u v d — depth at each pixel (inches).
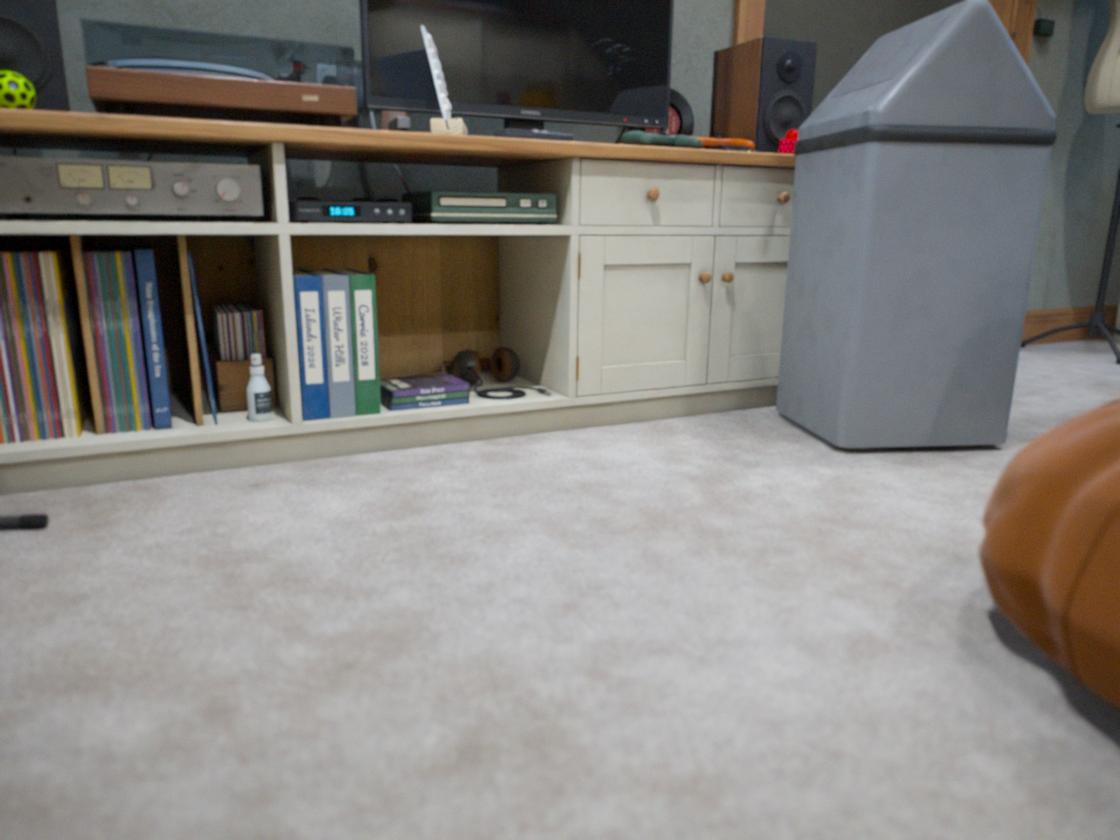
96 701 30.09
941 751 27.72
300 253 70.79
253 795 25.27
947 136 57.60
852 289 60.52
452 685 31.35
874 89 59.67
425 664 32.82
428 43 58.27
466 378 71.88
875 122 57.26
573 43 69.07
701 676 32.15
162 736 28.10
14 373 52.20
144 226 51.53
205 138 51.63
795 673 32.43
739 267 73.39
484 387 72.23
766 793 25.59
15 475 52.15
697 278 71.33
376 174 75.03
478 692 30.91
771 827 24.15
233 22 67.18
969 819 24.56
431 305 77.12
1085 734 28.72
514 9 66.19
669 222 68.76
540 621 36.44
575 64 69.58
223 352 61.71
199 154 64.76
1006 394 63.48
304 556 43.19
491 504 51.39
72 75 63.15
